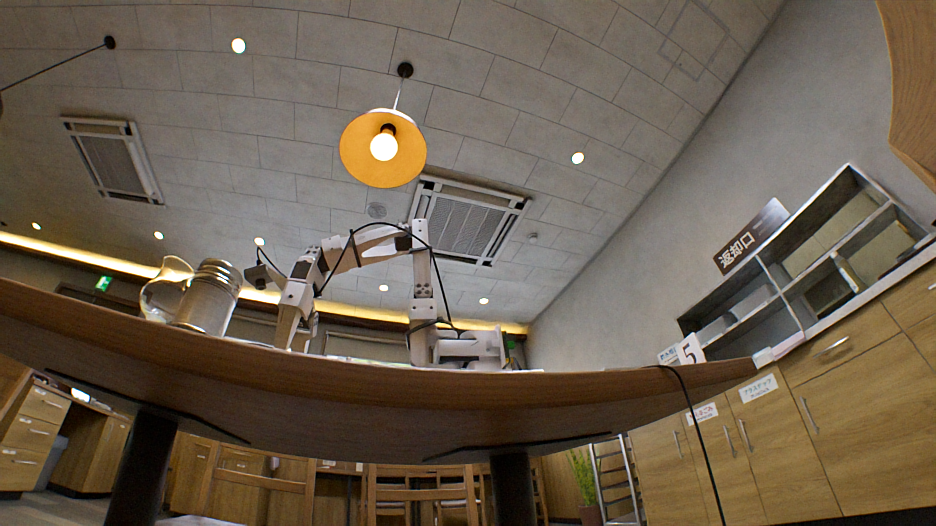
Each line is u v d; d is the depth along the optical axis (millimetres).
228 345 167
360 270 3122
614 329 2671
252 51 1447
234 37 1353
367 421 221
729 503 907
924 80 72
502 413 212
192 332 162
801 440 718
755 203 1481
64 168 1682
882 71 670
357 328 3737
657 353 2129
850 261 1912
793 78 1153
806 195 1139
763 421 906
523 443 404
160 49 1271
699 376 275
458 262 3045
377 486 2090
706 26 1357
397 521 2433
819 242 2289
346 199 2416
